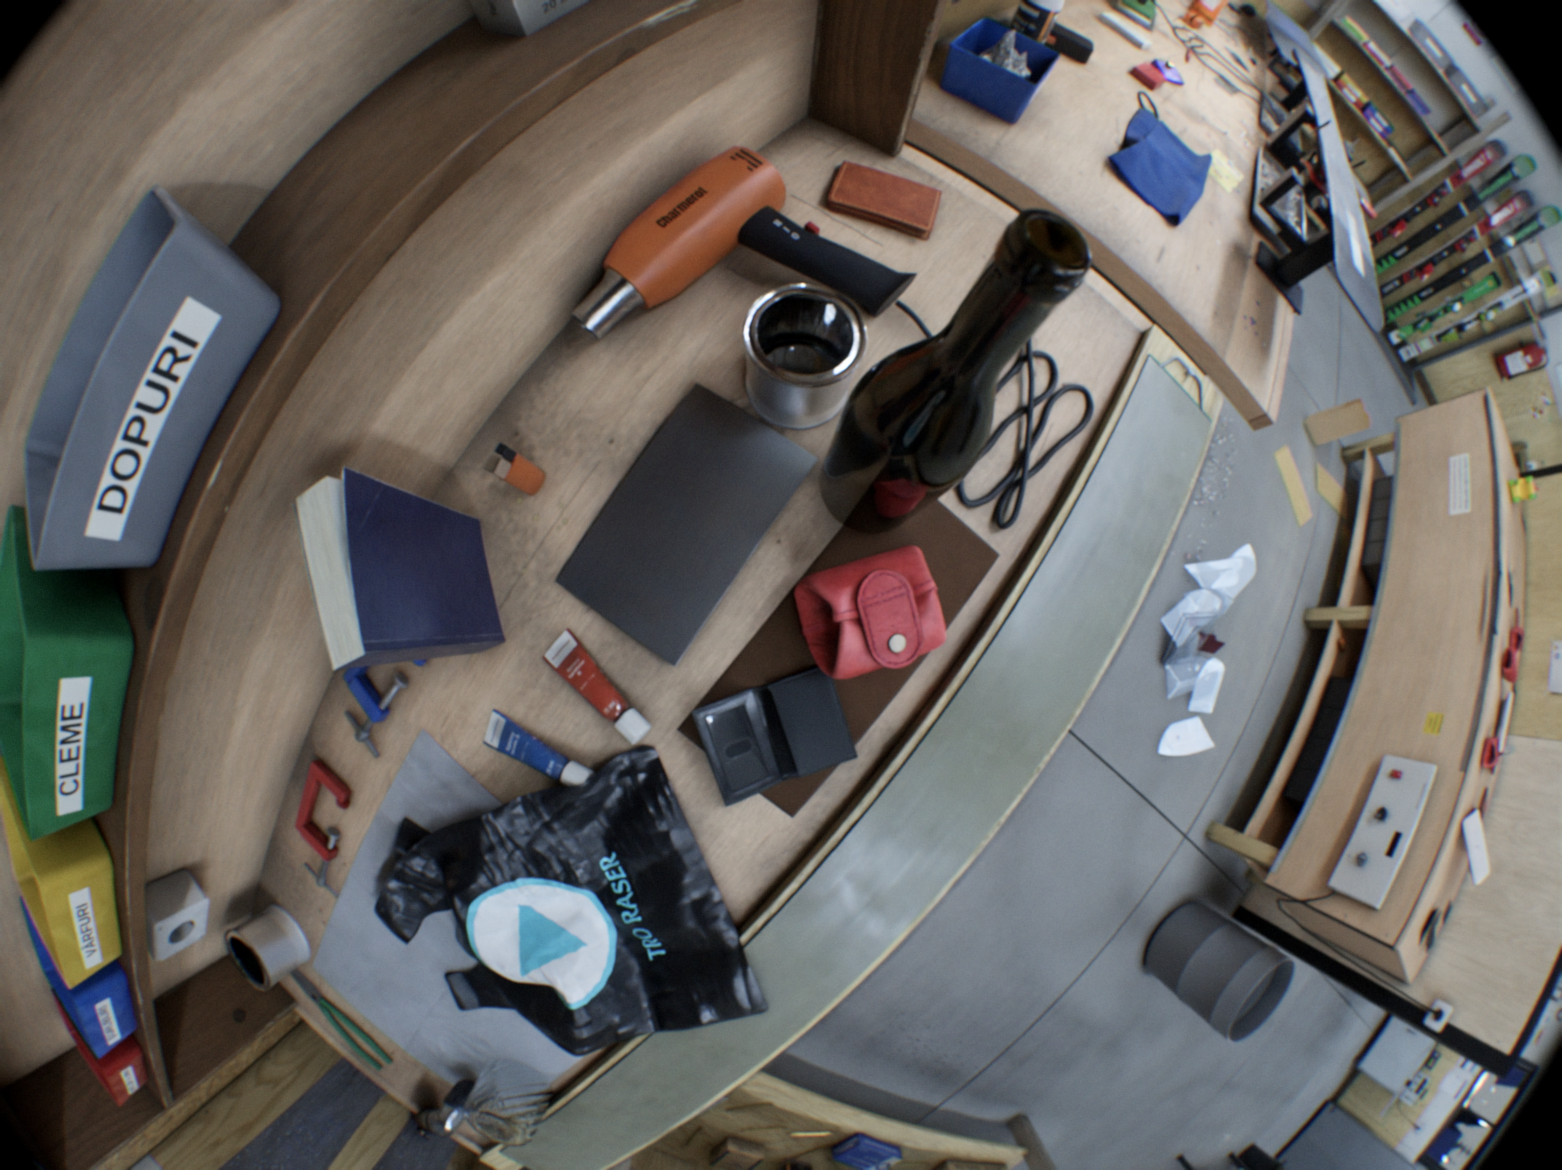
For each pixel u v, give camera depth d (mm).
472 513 408
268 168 106
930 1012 1262
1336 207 250
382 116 117
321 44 76
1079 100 434
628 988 376
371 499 257
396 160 115
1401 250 868
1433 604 681
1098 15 453
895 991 1266
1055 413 413
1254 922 1142
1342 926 593
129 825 107
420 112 117
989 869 1282
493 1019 388
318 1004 377
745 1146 1019
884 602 349
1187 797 1288
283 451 229
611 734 402
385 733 401
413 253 225
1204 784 1290
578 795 377
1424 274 789
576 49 117
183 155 62
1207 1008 867
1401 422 947
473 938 344
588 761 401
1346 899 607
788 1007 373
